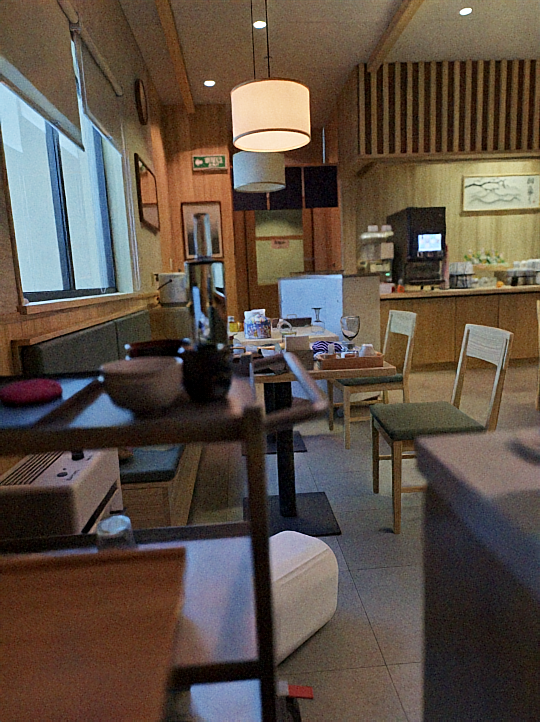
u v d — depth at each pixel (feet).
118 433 2.023
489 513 1.346
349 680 4.301
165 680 1.301
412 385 15.339
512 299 16.921
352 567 5.957
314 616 4.537
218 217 18.970
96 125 8.484
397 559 6.079
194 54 14.269
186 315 12.728
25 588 1.711
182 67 14.398
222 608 2.712
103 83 9.309
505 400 13.108
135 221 11.899
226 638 2.483
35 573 1.798
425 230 16.402
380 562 6.033
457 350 17.089
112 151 10.519
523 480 1.470
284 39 13.623
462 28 13.473
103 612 1.566
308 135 6.225
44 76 6.242
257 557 2.067
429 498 1.786
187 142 18.478
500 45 14.613
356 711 3.992
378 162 16.712
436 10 12.478
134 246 11.609
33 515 3.788
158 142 16.567
